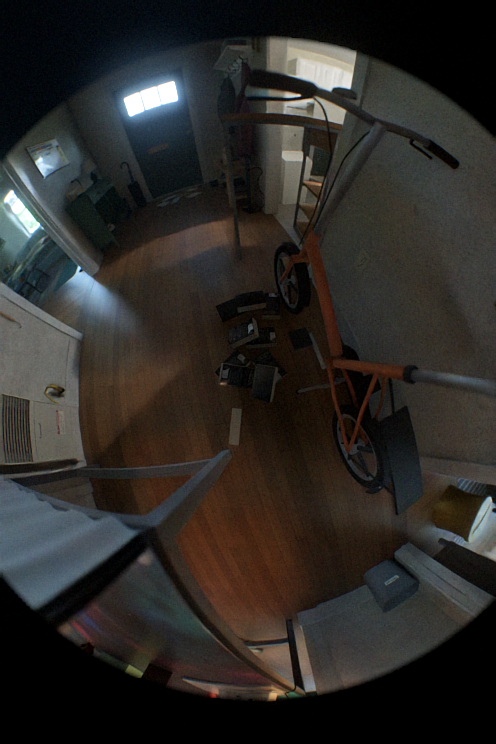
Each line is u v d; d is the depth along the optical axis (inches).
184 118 25.43
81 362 38.58
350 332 34.77
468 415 11.42
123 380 36.96
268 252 47.38
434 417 17.36
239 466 31.99
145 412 34.89
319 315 40.93
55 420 23.10
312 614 16.01
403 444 13.99
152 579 4.16
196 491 13.20
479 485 23.27
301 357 38.01
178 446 32.99
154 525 6.63
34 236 37.89
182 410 35.10
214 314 41.24
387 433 14.44
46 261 53.63
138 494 29.35
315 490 30.22
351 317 33.50
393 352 24.36
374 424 19.08
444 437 15.36
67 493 19.82
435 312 14.40
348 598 17.33
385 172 10.20
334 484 30.38
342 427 24.92
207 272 45.35
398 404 25.39
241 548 26.34
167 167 51.69
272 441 33.34
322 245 33.06
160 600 3.54
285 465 31.95
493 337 7.27
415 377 11.03
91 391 36.12
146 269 47.35
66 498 18.78
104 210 41.25
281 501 29.77
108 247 55.10
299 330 27.70
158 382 36.79
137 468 24.13
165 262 47.69
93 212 32.20
